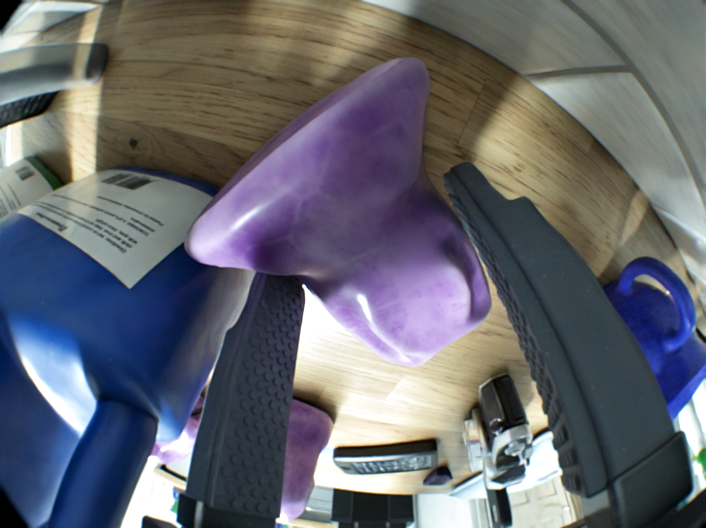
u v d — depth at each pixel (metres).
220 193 0.063
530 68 0.089
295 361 0.094
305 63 0.111
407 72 0.054
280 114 0.123
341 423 0.257
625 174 0.124
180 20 0.089
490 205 0.061
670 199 0.089
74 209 0.069
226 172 0.138
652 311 0.105
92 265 0.056
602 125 0.091
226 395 0.064
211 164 0.135
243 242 0.059
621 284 0.134
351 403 0.236
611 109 0.071
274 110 0.122
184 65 0.105
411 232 0.082
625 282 0.128
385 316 0.092
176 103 0.116
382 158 0.057
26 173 0.092
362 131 0.052
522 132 0.122
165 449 0.201
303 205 0.056
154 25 0.087
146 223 0.085
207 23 0.093
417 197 0.082
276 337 0.090
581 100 0.085
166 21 0.087
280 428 0.072
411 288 0.089
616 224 0.142
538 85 0.101
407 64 0.054
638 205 0.133
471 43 0.097
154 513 0.816
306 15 0.097
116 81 0.101
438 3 0.071
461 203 0.070
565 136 0.119
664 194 0.092
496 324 0.185
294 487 0.164
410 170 0.063
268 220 0.055
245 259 0.066
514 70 0.105
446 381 0.217
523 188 0.137
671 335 0.082
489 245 0.054
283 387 0.082
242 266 0.069
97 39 0.078
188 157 0.133
